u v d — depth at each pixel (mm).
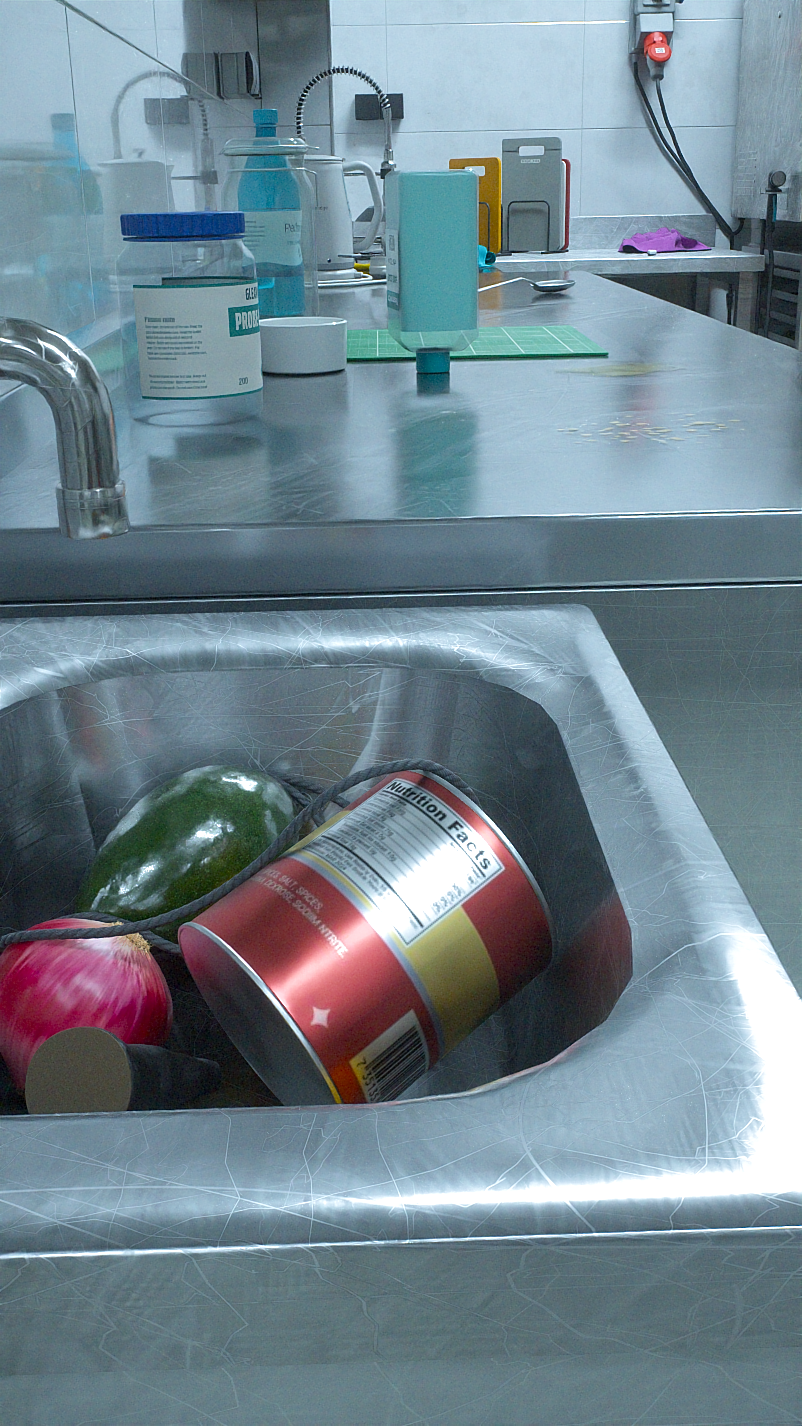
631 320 1773
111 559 734
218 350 1014
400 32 4213
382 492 798
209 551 734
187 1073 496
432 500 775
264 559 736
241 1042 514
